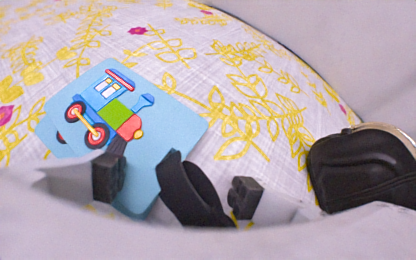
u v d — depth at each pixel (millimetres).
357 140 65
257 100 128
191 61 129
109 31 126
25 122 60
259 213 56
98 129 65
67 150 61
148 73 109
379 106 184
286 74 175
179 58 127
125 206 55
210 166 88
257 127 113
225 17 227
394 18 87
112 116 71
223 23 205
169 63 120
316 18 169
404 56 102
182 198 51
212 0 238
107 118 69
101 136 64
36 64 81
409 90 125
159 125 78
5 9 104
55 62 88
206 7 236
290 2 171
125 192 58
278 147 110
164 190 55
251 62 160
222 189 83
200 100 109
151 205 65
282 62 192
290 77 175
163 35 142
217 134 100
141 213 56
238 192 65
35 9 122
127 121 72
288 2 172
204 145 93
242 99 123
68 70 89
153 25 150
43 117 67
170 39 141
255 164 97
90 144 61
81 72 92
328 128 150
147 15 162
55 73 84
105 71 83
